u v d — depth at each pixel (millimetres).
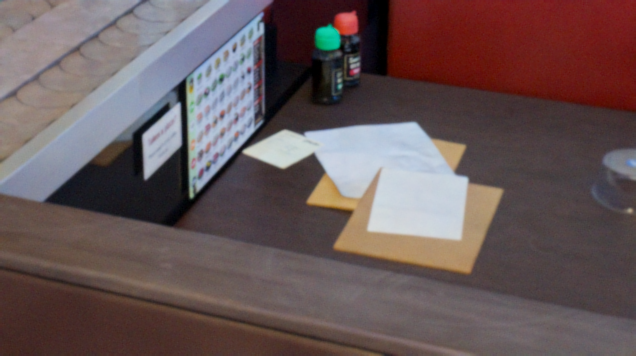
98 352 1367
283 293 1292
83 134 1737
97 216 1443
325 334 1246
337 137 2379
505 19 2994
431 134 2394
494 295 1286
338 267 1338
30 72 1878
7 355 1420
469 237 2033
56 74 1881
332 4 2778
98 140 1781
